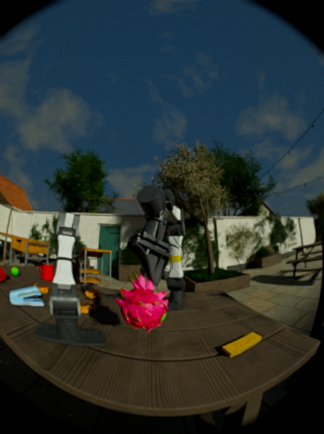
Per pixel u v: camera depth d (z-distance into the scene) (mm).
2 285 254
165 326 327
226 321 301
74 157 4719
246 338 170
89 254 2480
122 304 217
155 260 300
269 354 84
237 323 268
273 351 86
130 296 224
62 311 222
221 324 292
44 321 209
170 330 305
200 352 179
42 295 373
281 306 930
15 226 4494
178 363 151
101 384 74
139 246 273
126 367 136
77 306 240
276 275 2374
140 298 219
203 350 184
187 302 537
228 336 216
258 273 3197
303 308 582
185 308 468
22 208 5509
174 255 571
